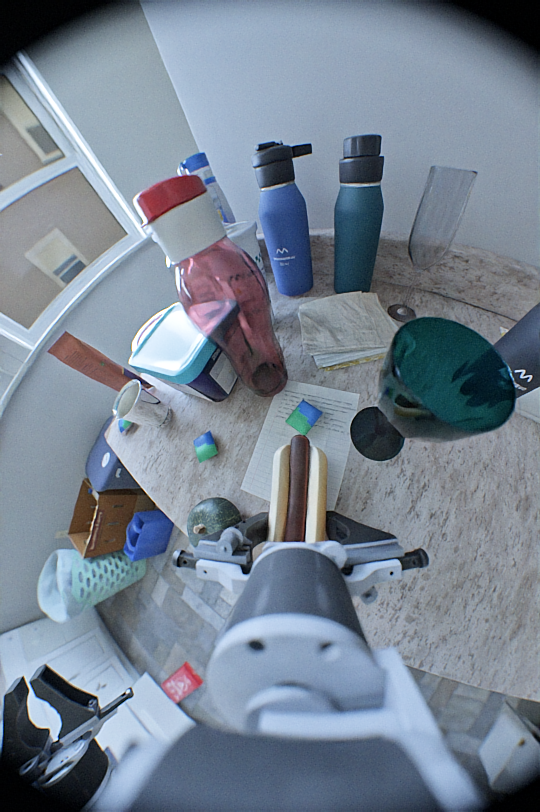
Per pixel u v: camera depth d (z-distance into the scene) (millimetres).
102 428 833
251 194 267
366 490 184
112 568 749
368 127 111
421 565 76
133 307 858
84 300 606
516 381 113
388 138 115
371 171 122
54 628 516
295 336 300
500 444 154
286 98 101
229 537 98
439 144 94
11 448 461
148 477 258
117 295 744
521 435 147
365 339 249
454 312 246
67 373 654
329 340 263
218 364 223
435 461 174
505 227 128
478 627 86
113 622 820
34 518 571
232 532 105
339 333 265
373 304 282
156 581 938
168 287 1000
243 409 265
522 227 112
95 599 574
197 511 173
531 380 99
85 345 196
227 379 256
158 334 233
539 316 75
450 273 221
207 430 265
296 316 321
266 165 143
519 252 139
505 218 119
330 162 174
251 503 208
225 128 151
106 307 720
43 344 493
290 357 283
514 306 187
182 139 499
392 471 184
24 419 504
